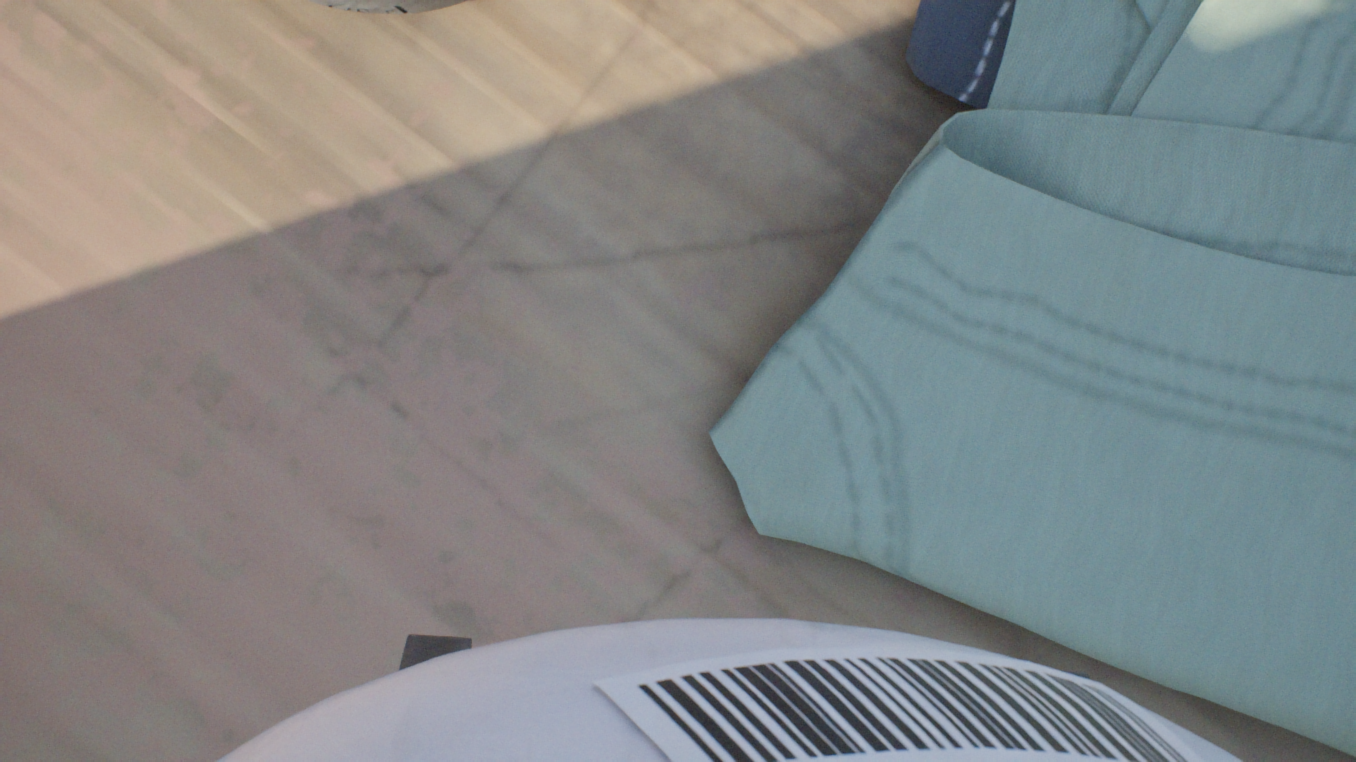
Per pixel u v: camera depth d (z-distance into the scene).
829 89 0.330
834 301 0.314
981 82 0.325
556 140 0.325
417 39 0.325
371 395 0.316
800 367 0.314
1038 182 0.316
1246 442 0.310
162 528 0.310
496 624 0.313
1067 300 0.311
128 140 0.318
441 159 0.323
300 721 0.122
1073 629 0.310
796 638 0.121
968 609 0.320
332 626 0.310
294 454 0.314
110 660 0.306
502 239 0.322
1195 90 0.312
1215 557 0.309
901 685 0.114
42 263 0.314
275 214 0.319
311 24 0.324
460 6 0.327
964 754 0.108
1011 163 0.317
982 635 0.319
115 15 0.321
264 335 0.316
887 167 0.329
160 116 0.319
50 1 0.320
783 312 0.324
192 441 0.312
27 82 0.318
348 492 0.313
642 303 0.322
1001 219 0.312
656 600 0.315
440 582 0.313
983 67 0.325
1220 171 0.310
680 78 0.328
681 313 0.323
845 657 0.117
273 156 0.320
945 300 0.313
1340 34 0.314
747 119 0.328
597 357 0.320
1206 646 0.308
